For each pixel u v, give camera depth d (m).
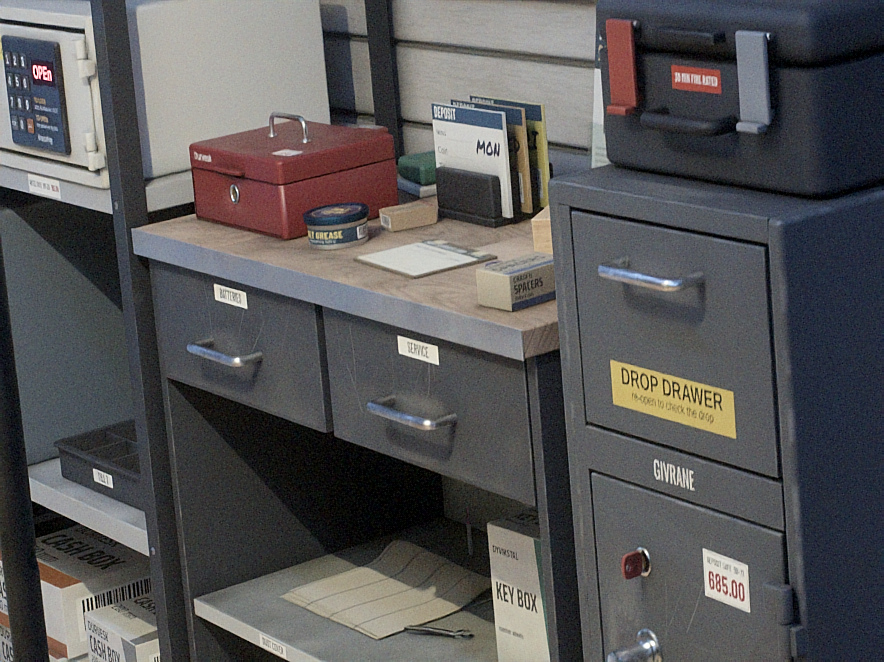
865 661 2.619
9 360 2.127
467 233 3.343
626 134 2.777
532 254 3.005
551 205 2.804
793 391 2.528
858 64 2.547
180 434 3.660
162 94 3.681
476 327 2.922
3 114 3.895
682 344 2.654
